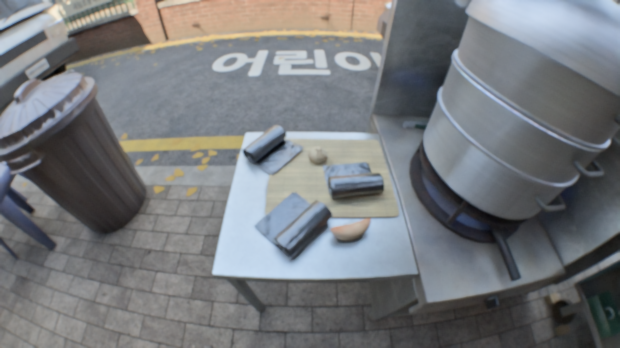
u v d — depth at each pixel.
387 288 0.598
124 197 1.006
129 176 1.037
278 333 0.781
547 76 0.214
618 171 0.266
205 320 0.802
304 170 0.601
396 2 0.500
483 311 0.777
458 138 0.385
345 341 0.758
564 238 0.400
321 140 0.677
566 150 0.240
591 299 0.513
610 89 0.154
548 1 0.172
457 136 0.386
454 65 0.376
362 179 0.523
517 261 0.418
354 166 0.605
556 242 0.423
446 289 0.398
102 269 0.903
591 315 0.495
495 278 0.400
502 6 0.229
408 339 0.745
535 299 0.767
